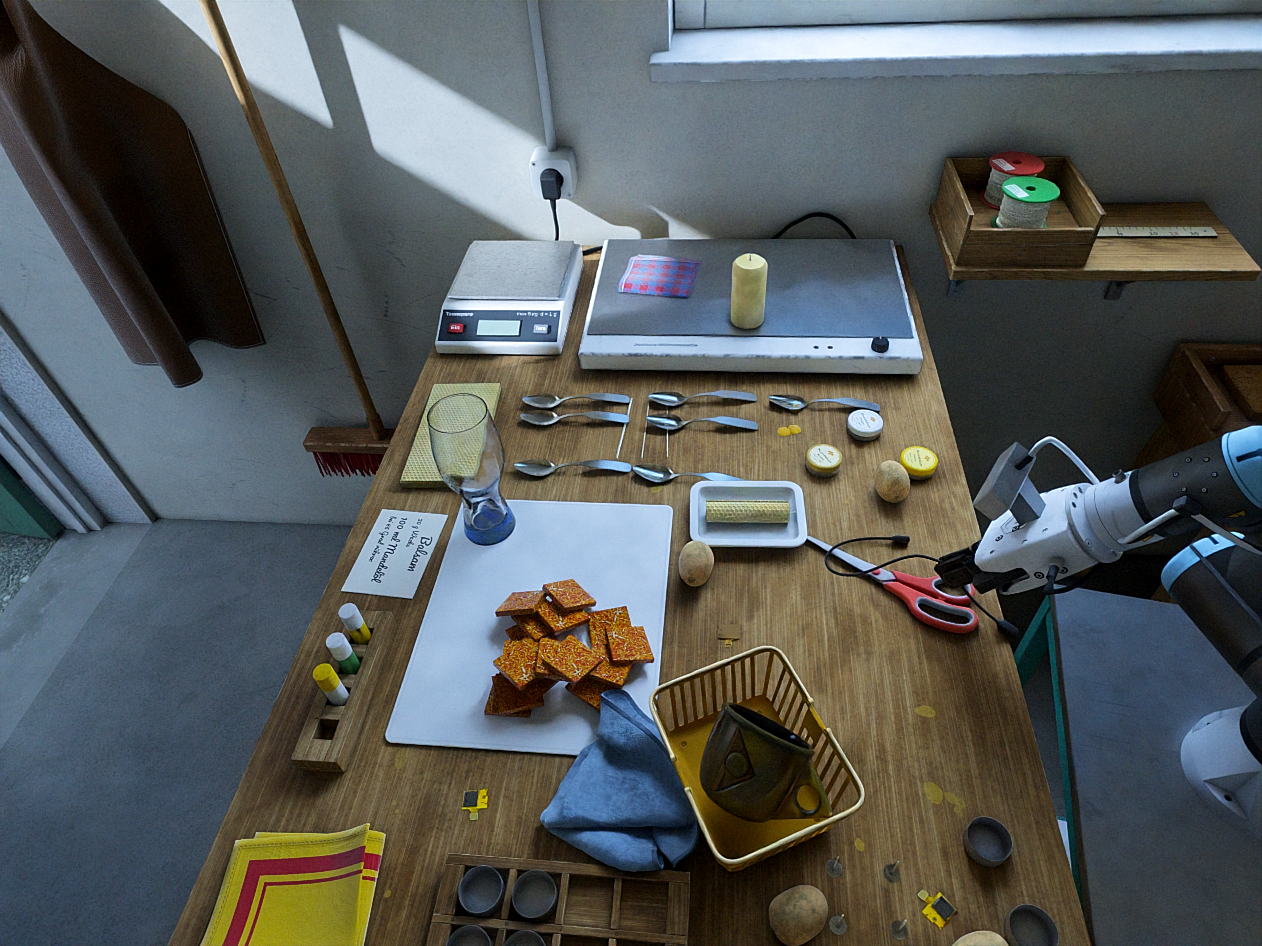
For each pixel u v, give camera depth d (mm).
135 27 1255
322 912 682
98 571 2082
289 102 1320
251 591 2009
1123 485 672
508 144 1337
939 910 667
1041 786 736
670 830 720
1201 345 1454
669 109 1271
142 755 1715
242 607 1976
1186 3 1183
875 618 872
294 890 699
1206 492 615
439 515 1011
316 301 1613
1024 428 1685
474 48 1231
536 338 1218
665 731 770
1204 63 1110
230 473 2035
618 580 922
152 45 1273
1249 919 722
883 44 1179
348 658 815
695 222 1410
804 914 631
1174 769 819
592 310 1235
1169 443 1553
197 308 1635
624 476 1043
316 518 2140
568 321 1271
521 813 744
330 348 1700
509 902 677
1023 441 1712
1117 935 719
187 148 1381
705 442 1080
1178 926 721
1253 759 745
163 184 1408
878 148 1286
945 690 808
